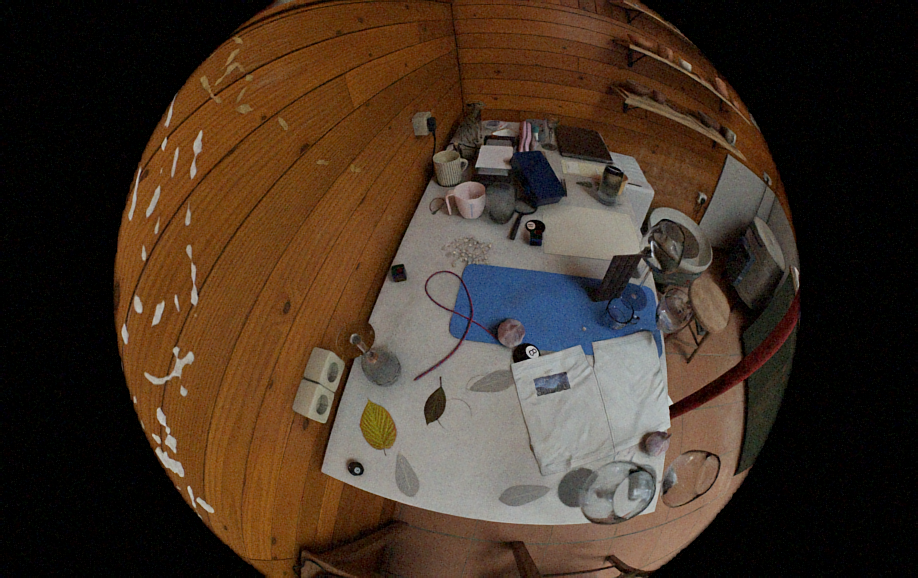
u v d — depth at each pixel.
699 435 0.898
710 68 0.440
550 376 0.529
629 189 1.063
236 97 0.196
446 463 0.456
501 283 0.665
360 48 0.402
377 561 0.723
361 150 0.541
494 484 0.424
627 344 0.538
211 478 0.188
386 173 0.669
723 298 0.874
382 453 0.472
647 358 0.513
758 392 0.723
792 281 0.460
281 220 0.360
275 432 0.359
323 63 0.327
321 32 0.275
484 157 0.872
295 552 0.303
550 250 0.713
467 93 1.243
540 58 0.978
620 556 0.621
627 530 0.720
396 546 0.829
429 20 0.655
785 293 0.570
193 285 0.215
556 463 0.430
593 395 0.494
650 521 0.705
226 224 0.257
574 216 0.780
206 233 0.226
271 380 0.363
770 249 0.762
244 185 0.272
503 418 0.496
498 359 0.566
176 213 0.173
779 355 0.566
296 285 0.417
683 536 0.496
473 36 0.943
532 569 0.478
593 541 0.737
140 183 0.088
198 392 0.214
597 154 0.960
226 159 0.227
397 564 0.764
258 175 0.292
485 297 0.648
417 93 0.740
